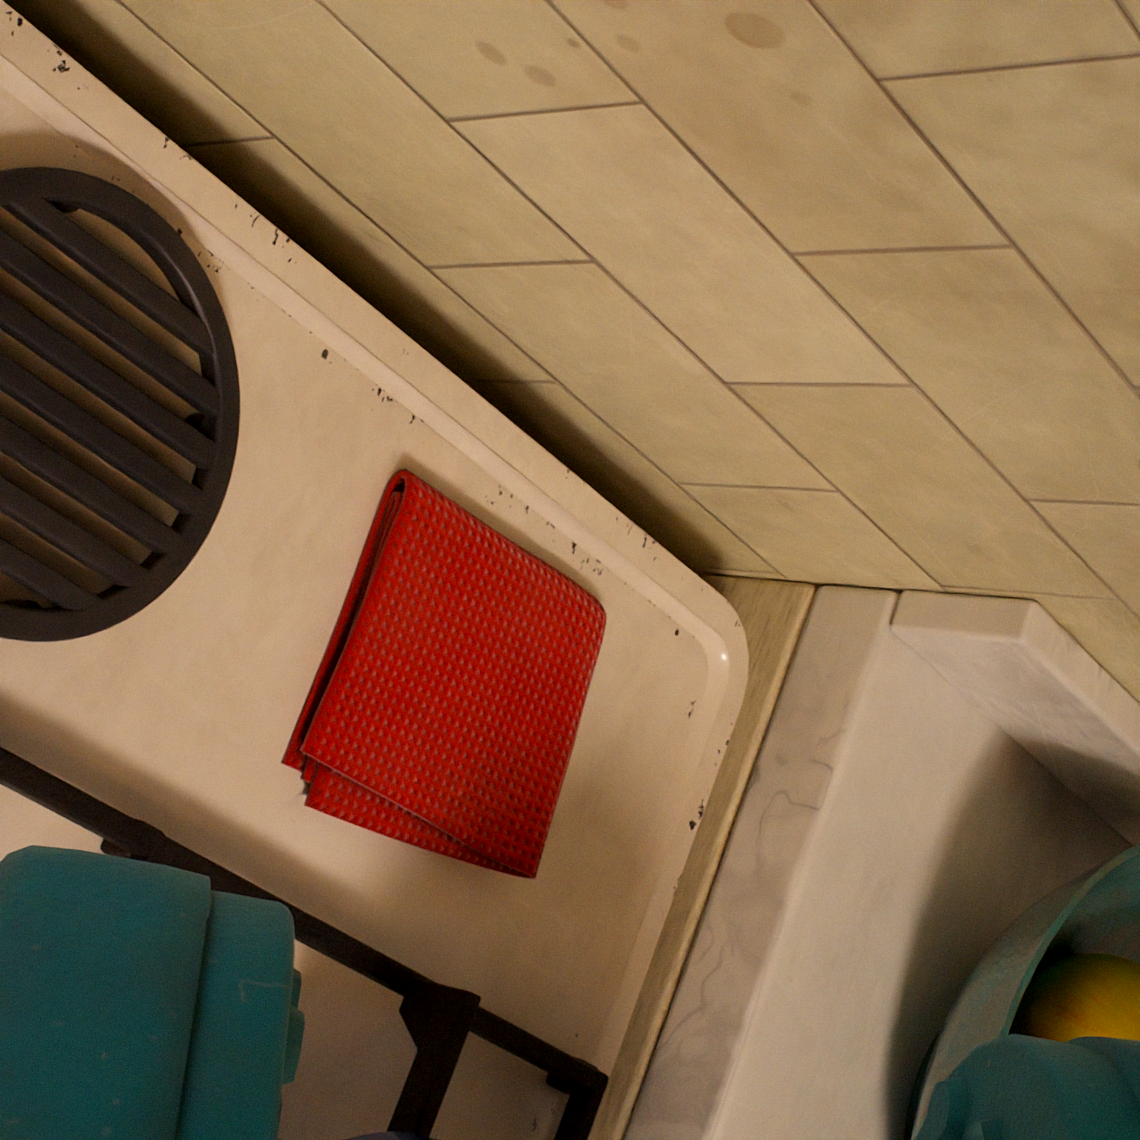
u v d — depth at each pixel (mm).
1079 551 809
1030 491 778
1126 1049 93
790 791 888
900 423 765
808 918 871
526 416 878
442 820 777
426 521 763
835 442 798
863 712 890
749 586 948
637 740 864
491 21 624
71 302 652
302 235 798
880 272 675
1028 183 602
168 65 716
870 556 884
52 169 645
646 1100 861
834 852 881
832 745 886
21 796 668
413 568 762
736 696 899
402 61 661
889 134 605
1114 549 797
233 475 718
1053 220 615
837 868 883
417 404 771
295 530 737
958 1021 866
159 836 679
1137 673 897
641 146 657
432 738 773
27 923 83
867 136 609
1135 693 918
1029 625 860
